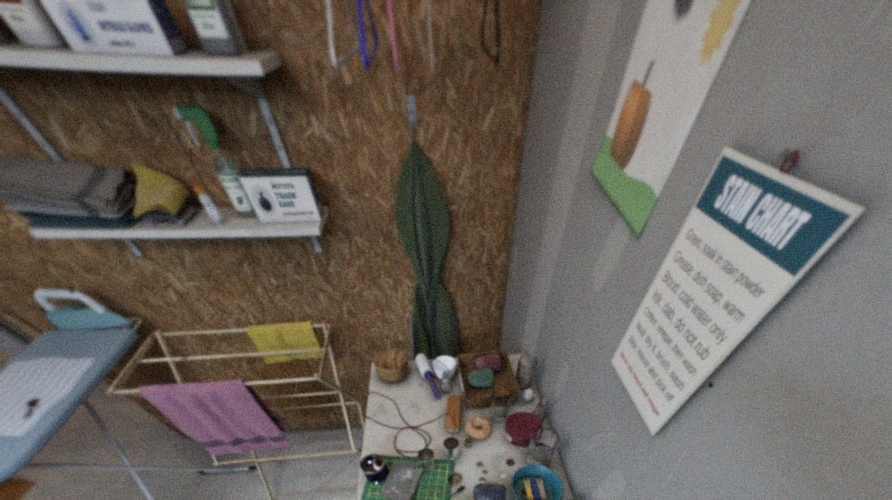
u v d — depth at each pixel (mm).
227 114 925
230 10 787
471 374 996
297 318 1451
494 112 957
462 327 1558
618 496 595
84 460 2023
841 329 256
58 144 962
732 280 333
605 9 546
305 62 859
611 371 588
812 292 273
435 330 1474
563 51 707
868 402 244
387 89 905
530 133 950
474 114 957
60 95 889
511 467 861
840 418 260
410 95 915
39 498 1870
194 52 796
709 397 379
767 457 318
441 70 885
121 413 2255
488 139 1003
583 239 662
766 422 316
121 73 862
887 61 230
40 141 949
